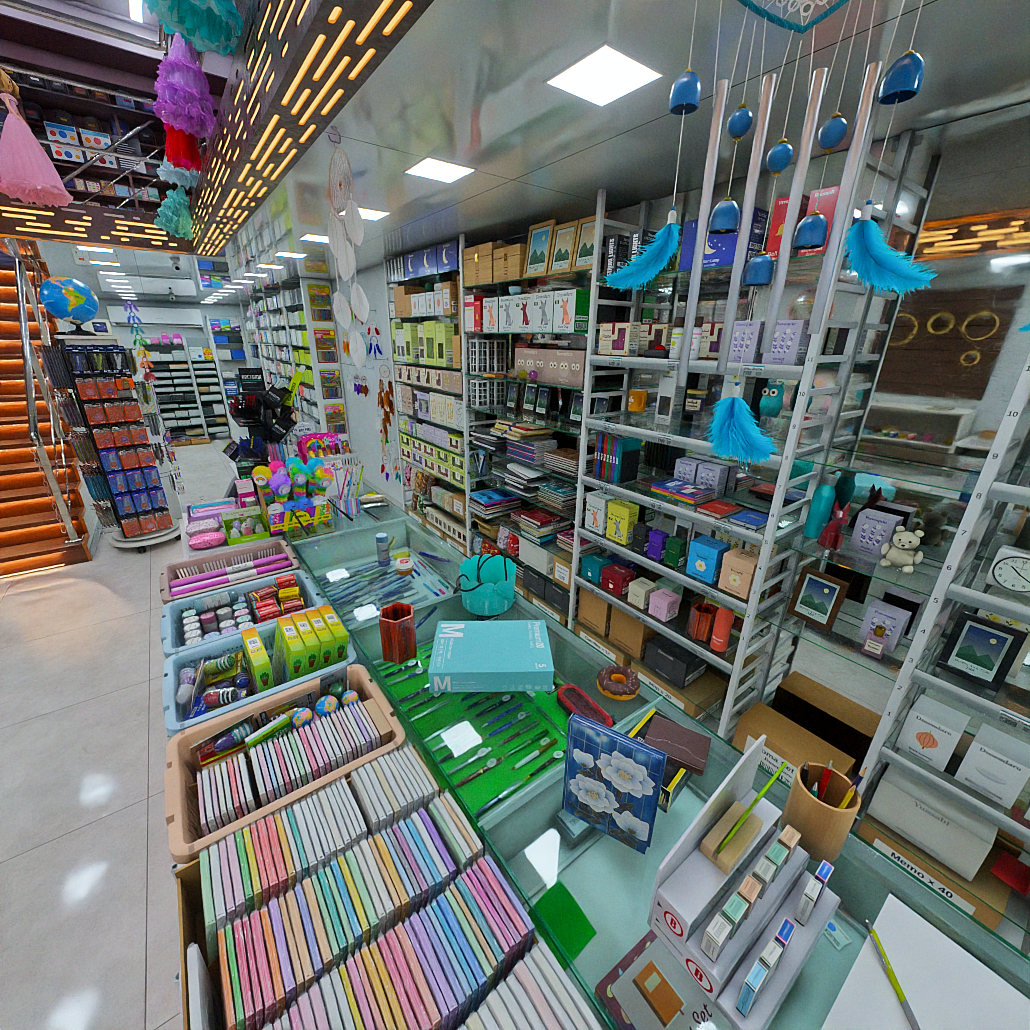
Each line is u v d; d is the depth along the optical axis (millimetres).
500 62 992
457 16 851
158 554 3693
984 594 1146
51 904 1430
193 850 777
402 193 1914
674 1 806
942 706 1370
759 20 850
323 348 5091
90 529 3784
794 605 1678
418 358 3521
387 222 2407
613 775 741
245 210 2197
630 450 2094
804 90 1085
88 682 2336
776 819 731
